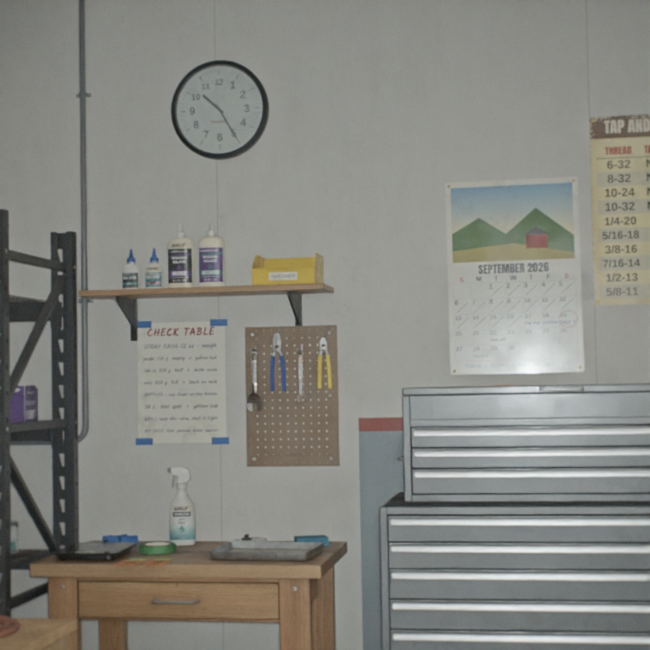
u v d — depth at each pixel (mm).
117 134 4253
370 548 4058
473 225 4048
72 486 4153
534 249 4013
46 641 2101
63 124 4285
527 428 3613
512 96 4047
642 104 3980
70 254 4188
